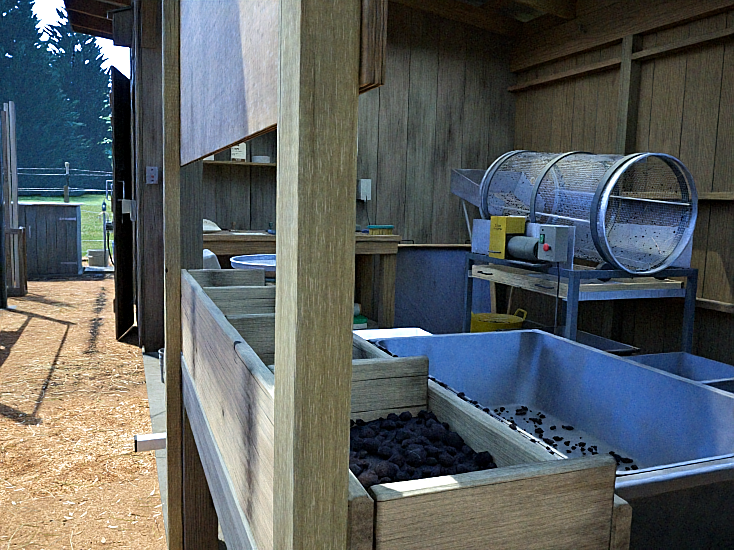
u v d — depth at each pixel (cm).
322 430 41.2
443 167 516.1
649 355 331.6
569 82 468.8
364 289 492.2
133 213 457.0
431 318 515.5
